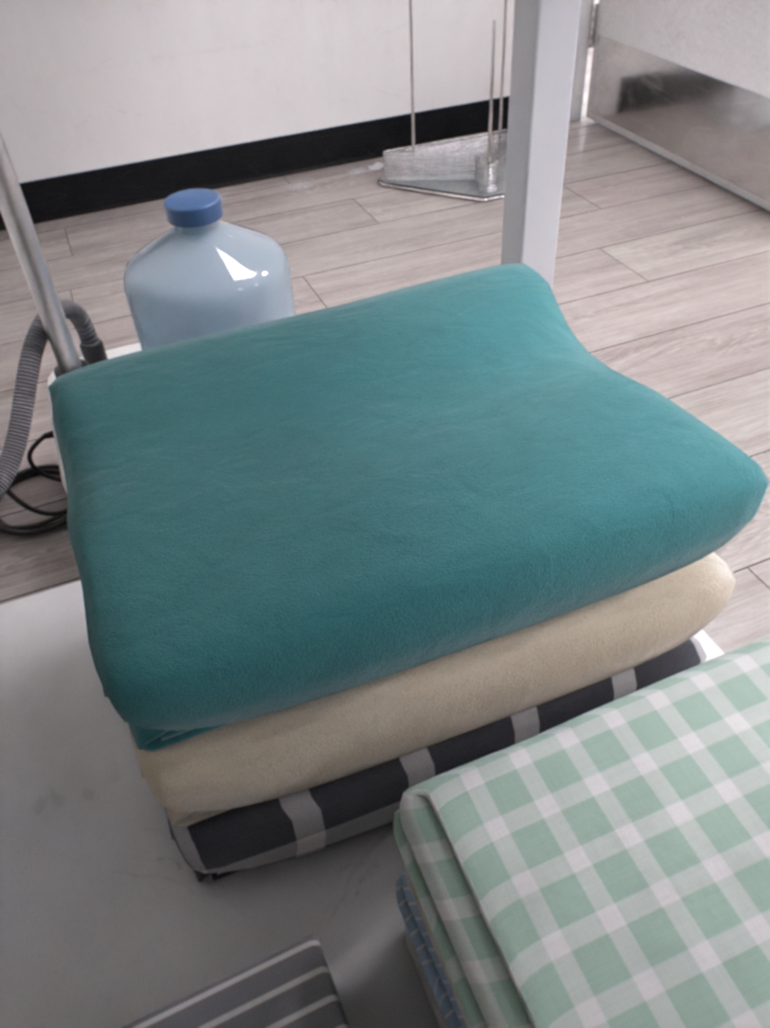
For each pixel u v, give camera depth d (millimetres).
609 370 569
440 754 540
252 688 411
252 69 1978
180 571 432
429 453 502
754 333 1458
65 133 1906
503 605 448
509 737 553
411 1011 498
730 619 973
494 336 601
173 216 933
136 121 1950
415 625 430
